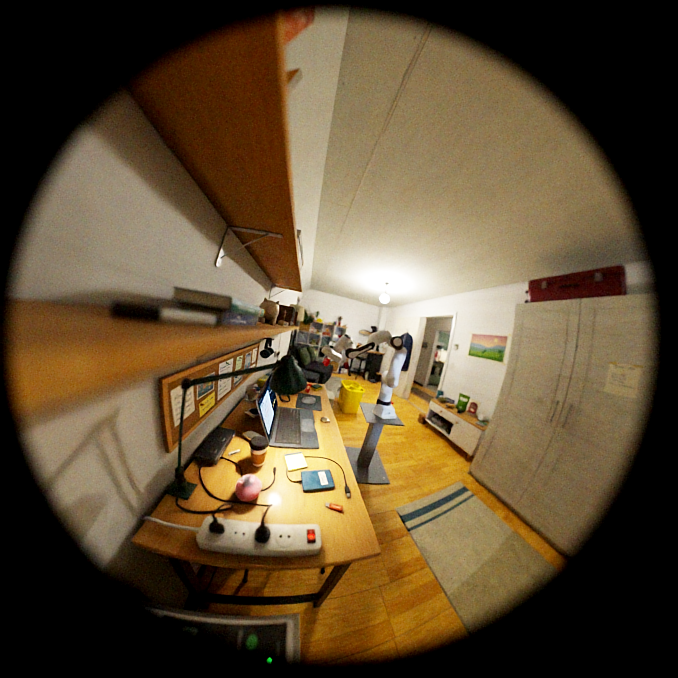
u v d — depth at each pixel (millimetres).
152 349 68
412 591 296
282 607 233
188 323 167
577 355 516
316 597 252
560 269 777
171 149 130
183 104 76
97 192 74
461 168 537
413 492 911
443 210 877
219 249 387
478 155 432
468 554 405
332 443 614
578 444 395
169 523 157
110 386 141
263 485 344
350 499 351
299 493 347
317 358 4662
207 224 301
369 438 1158
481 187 585
